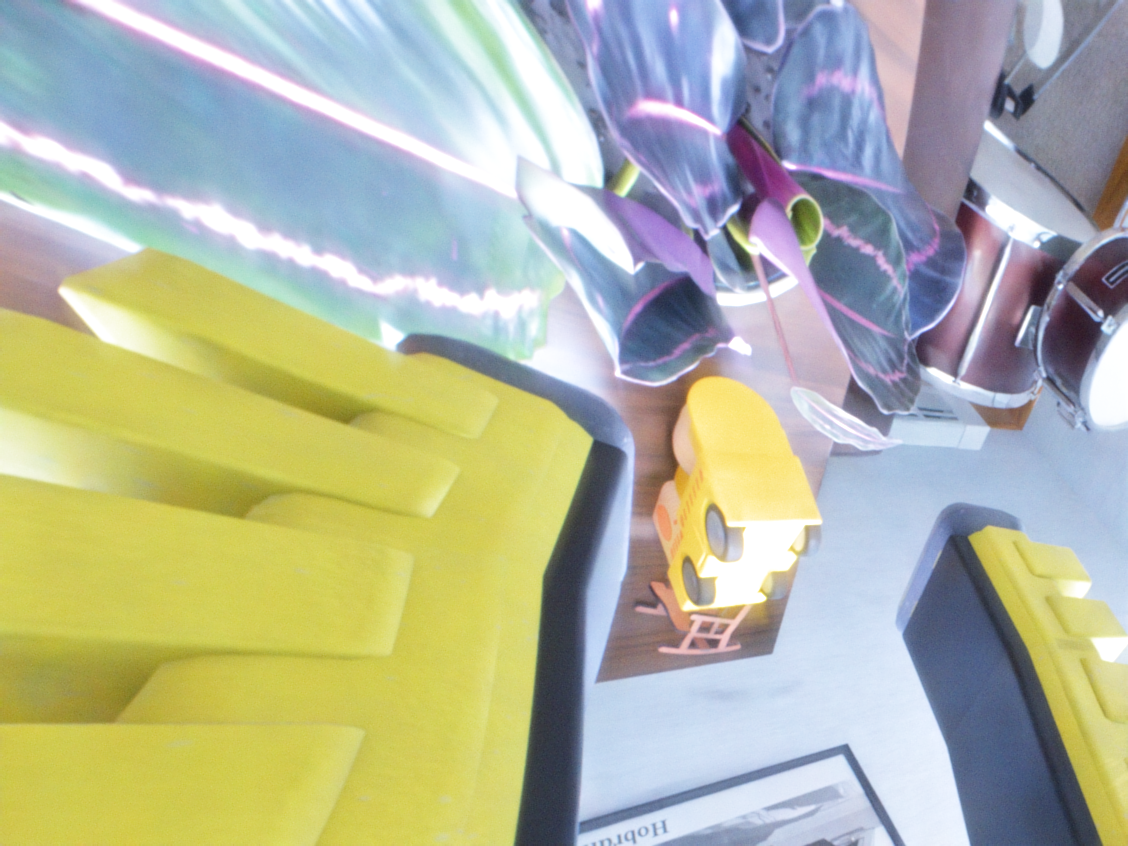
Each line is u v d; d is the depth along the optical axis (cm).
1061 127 147.2
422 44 22.8
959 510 8.4
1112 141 156.2
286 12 22.2
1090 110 148.8
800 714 97.5
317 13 22.3
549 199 18.2
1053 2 110.9
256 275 23.4
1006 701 7.1
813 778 90.4
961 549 8.1
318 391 5.2
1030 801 6.4
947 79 61.9
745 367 50.9
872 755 98.5
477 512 5.0
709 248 27.6
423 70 22.9
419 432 5.3
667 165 23.0
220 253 23.1
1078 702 6.8
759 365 51.3
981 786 7.4
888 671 111.0
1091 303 107.1
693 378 49.5
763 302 48.1
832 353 53.9
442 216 24.1
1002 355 125.4
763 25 26.2
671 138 23.9
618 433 6.5
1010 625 7.5
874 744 100.0
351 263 23.8
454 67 23.0
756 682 97.8
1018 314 120.4
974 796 7.5
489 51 23.1
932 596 8.6
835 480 139.0
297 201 23.1
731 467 45.7
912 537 138.6
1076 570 8.6
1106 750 6.5
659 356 21.7
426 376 5.6
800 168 29.8
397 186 23.6
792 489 48.1
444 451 5.3
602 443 6.4
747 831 81.8
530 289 26.1
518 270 25.5
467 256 24.7
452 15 22.7
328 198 23.3
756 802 84.7
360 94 22.9
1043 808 6.2
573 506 5.7
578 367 45.5
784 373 52.9
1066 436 185.4
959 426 166.4
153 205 22.7
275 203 23.1
